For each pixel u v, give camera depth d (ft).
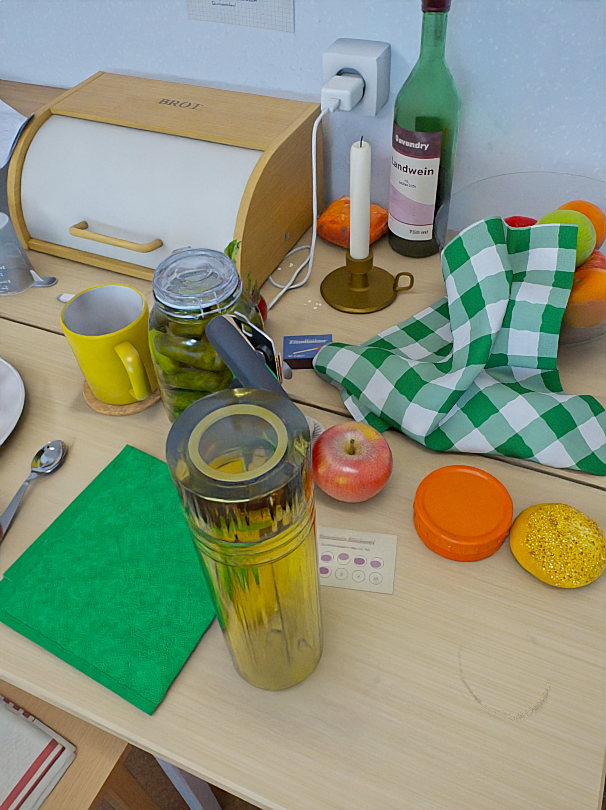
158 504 1.984
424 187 2.551
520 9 2.321
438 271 2.731
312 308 2.611
